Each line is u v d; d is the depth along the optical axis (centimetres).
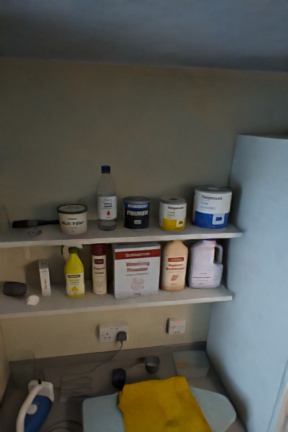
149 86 112.8
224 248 140.6
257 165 110.3
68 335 151.4
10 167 115.9
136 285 125.5
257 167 110.4
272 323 105.8
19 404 135.6
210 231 119.2
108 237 110.8
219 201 115.3
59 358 154.4
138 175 125.4
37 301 121.4
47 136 113.8
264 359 111.9
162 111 117.1
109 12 57.6
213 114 120.7
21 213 123.5
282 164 96.3
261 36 71.2
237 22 61.5
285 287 97.8
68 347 154.4
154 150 122.5
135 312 152.8
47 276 124.9
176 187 130.2
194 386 146.8
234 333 134.7
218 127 123.1
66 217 109.3
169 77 112.7
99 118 114.3
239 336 130.2
